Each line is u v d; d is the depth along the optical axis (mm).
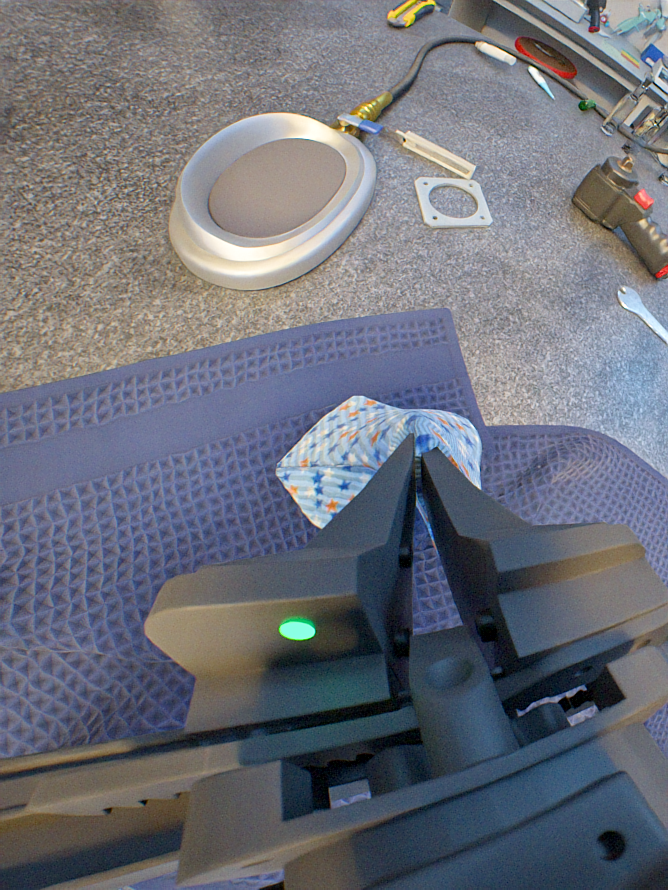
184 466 90
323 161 161
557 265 351
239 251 114
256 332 136
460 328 256
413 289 231
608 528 57
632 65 1123
